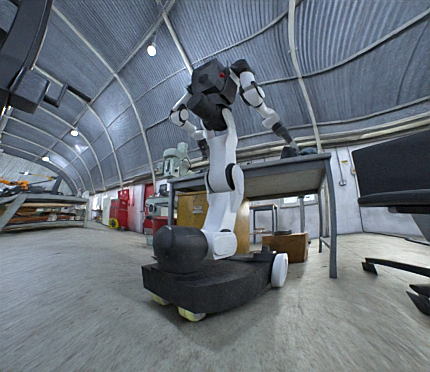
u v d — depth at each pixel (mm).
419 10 2168
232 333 363
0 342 432
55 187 3554
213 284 447
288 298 560
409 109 2376
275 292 659
